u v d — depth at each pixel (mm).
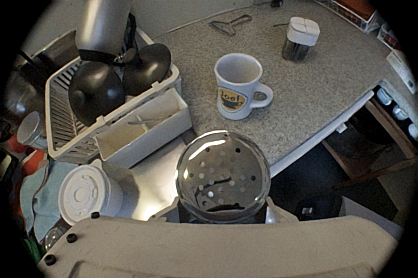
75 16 346
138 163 355
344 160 905
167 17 506
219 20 564
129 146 284
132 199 323
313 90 402
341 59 452
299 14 575
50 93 353
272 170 379
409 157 490
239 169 119
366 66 438
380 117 565
